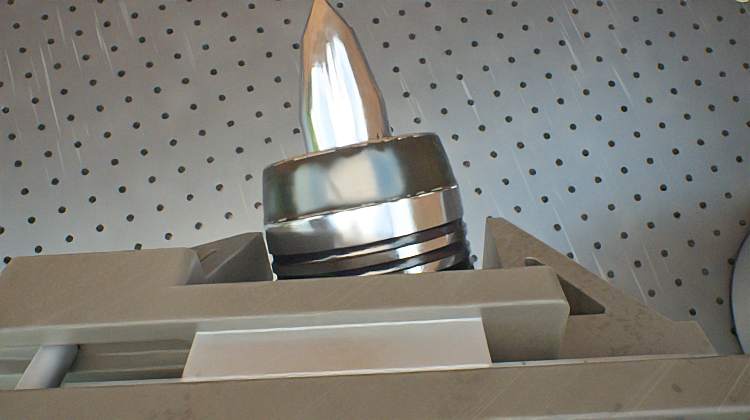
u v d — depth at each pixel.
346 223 0.111
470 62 0.461
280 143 0.440
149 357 0.080
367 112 0.126
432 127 0.447
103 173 0.430
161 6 0.467
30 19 0.458
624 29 0.472
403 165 0.115
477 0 0.474
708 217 0.436
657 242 0.430
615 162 0.444
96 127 0.438
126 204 0.425
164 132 0.439
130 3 0.464
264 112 0.445
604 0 0.478
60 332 0.073
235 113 0.444
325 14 0.130
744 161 0.448
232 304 0.073
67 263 0.083
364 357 0.068
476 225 0.429
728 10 0.480
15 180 0.427
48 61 0.450
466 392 0.060
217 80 0.451
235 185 0.431
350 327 0.072
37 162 0.430
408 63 0.459
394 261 0.113
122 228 0.421
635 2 0.479
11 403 0.063
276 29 0.463
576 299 0.107
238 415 0.059
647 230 0.432
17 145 0.433
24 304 0.076
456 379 0.061
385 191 0.112
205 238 0.421
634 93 0.459
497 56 0.463
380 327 0.071
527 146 0.445
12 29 0.456
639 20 0.475
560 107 0.454
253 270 0.120
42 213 0.421
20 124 0.437
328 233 0.113
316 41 0.127
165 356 0.080
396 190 0.113
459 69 0.459
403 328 0.071
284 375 0.066
